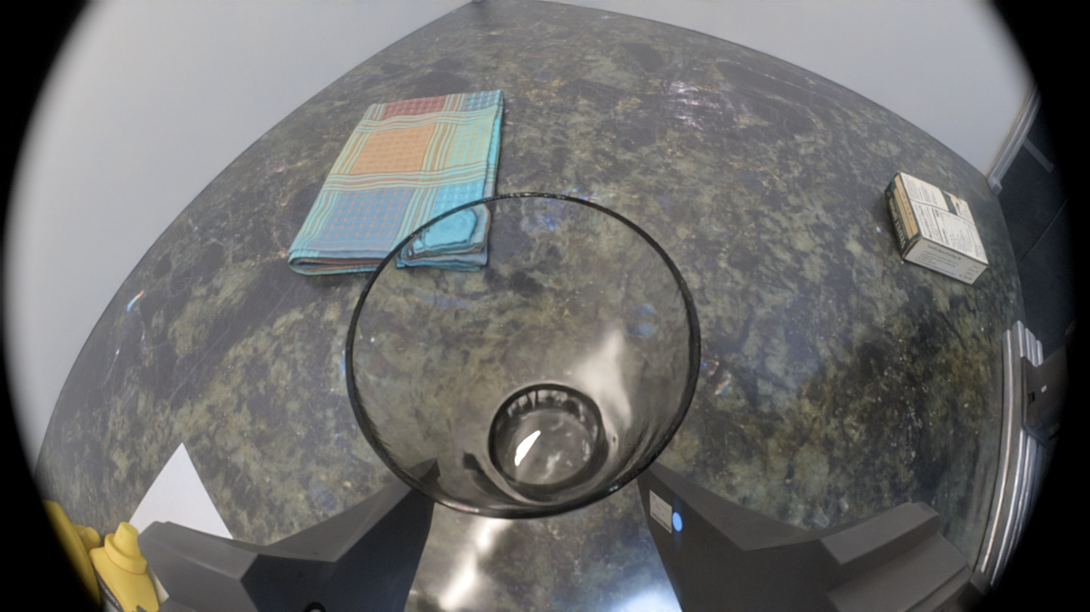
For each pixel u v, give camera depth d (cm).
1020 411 15.0
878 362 22.4
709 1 45.6
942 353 21.8
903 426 19.7
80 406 23.6
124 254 31.7
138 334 28.2
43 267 20.1
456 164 33.4
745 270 27.4
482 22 55.6
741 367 23.5
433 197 31.6
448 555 18.9
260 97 40.8
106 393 24.6
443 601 17.5
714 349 24.4
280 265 30.9
